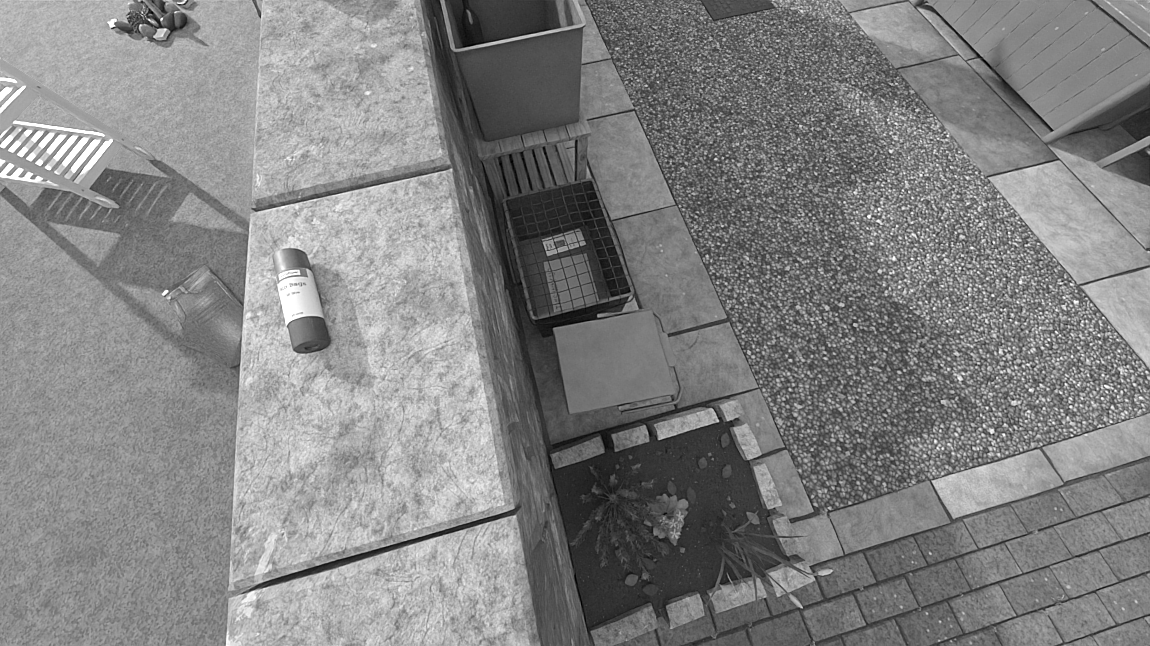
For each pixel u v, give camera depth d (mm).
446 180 694
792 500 1316
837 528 1283
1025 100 1882
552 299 1605
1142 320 1514
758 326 1553
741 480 1265
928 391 1441
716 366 1493
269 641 452
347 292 616
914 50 2105
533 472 879
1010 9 1852
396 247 644
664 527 974
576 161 1437
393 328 590
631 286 1263
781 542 1178
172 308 1637
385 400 550
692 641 1187
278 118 763
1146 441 1354
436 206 674
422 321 593
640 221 1747
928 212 1728
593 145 1917
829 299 1587
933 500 1305
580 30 989
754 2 2295
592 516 1083
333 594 467
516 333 1387
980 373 1460
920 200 1752
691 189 1809
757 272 1641
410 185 692
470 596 463
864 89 2014
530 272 1661
